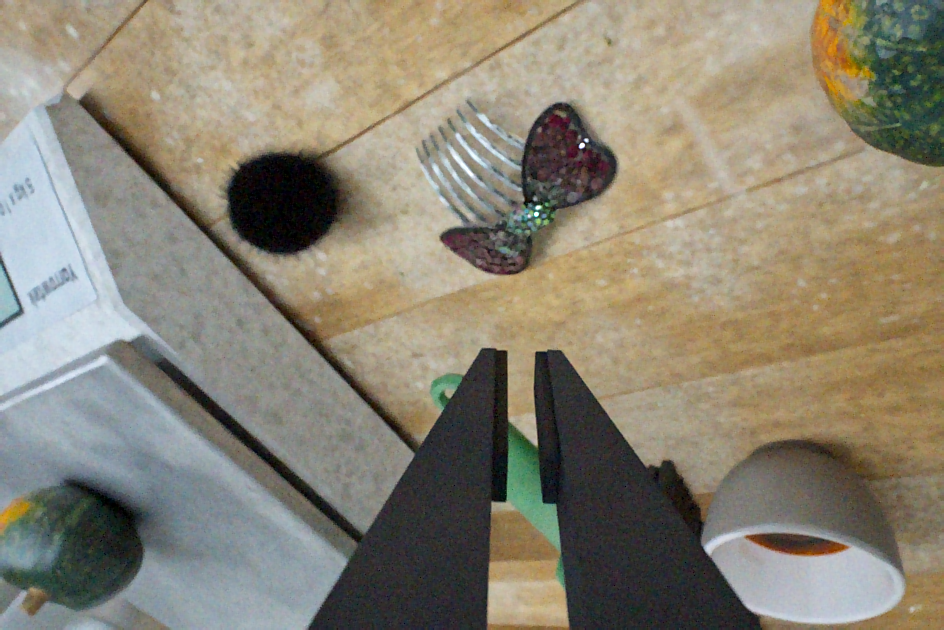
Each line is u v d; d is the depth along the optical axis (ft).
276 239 0.821
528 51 0.688
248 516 1.009
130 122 0.930
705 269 0.801
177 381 0.943
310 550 1.024
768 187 0.708
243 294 1.018
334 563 1.030
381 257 0.957
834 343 0.816
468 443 0.272
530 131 0.713
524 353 1.001
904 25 0.437
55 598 1.099
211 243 0.996
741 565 0.961
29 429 1.045
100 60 0.871
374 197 0.885
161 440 0.921
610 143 0.729
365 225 0.924
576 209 0.800
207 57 0.816
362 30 0.729
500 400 0.315
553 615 1.595
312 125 0.837
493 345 1.010
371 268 0.979
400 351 1.090
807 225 0.723
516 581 1.536
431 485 0.243
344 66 0.766
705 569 0.203
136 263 0.896
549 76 0.699
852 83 0.487
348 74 0.771
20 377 1.097
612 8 0.635
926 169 0.646
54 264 0.916
